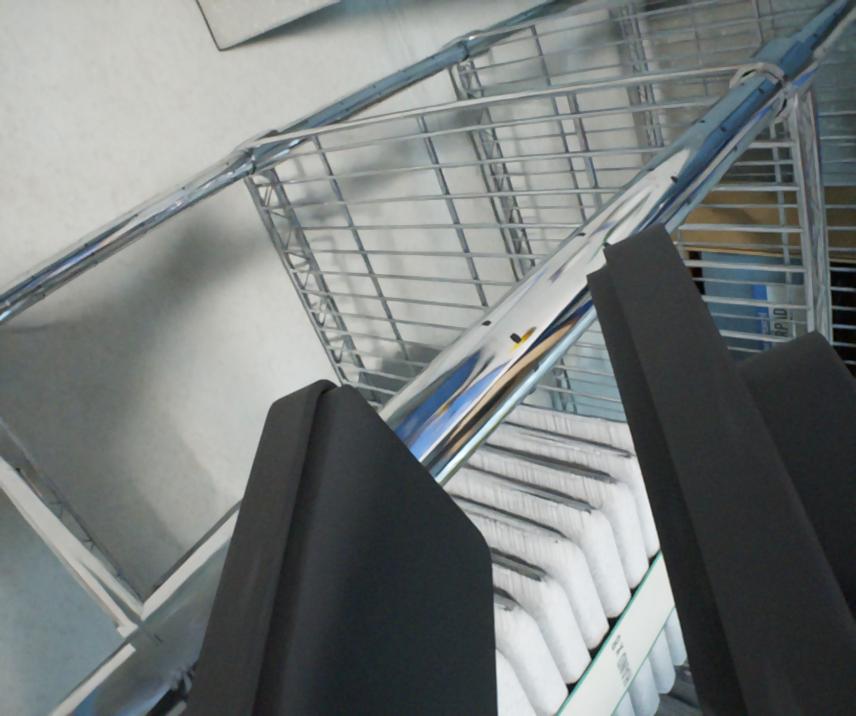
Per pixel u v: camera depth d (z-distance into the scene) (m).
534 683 0.400
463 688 0.058
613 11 1.143
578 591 0.424
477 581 0.070
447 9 0.860
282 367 0.754
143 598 0.127
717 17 1.135
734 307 1.139
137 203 0.612
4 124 0.517
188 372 0.673
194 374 0.678
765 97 0.285
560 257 0.200
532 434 0.524
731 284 1.117
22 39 0.516
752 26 1.106
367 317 0.658
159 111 0.613
